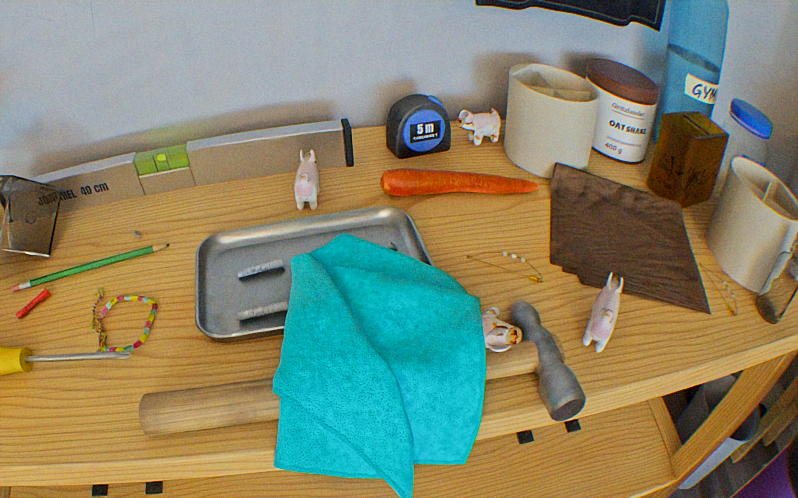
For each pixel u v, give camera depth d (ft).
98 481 1.226
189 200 1.795
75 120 1.951
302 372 1.094
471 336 1.063
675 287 1.103
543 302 1.206
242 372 1.261
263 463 1.148
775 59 1.158
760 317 0.950
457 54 1.704
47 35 1.640
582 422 2.298
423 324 1.148
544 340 1.036
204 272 1.493
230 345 1.324
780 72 1.201
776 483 1.011
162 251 1.632
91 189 1.846
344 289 1.281
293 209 1.645
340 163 1.745
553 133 1.392
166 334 1.392
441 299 1.153
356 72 1.810
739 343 0.933
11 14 1.545
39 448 1.225
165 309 1.456
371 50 1.730
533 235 1.371
